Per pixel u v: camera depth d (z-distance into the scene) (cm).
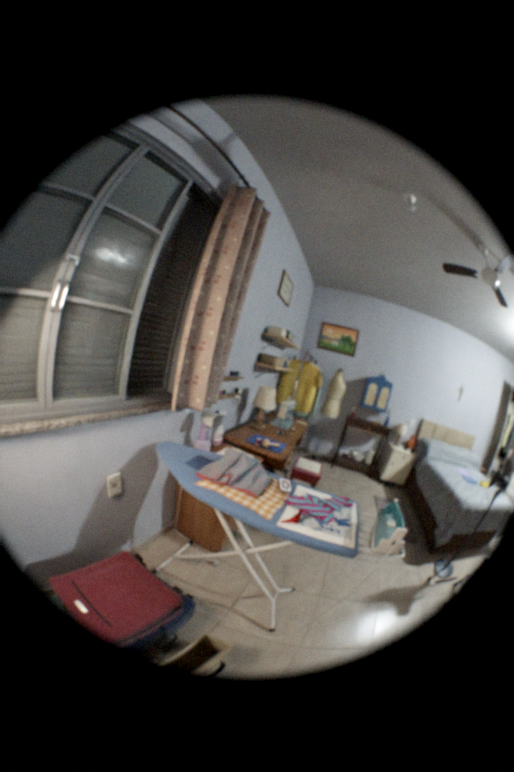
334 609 70.3
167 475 115.8
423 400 267.7
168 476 116.9
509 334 112.2
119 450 79.7
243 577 100.5
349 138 41.1
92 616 17.6
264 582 98.0
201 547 120.7
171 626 39.0
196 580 89.8
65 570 40.9
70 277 43.8
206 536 118.9
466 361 226.0
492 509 66.7
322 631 51.4
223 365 118.0
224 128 49.5
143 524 100.9
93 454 66.8
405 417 281.6
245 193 82.4
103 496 72.6
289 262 201.2
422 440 250.5
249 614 69.0
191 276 105.8
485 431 202.6
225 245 88.1
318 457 337.7
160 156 42.5
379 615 52.1
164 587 50.0
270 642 45.9
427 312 246.1
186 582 85.8
